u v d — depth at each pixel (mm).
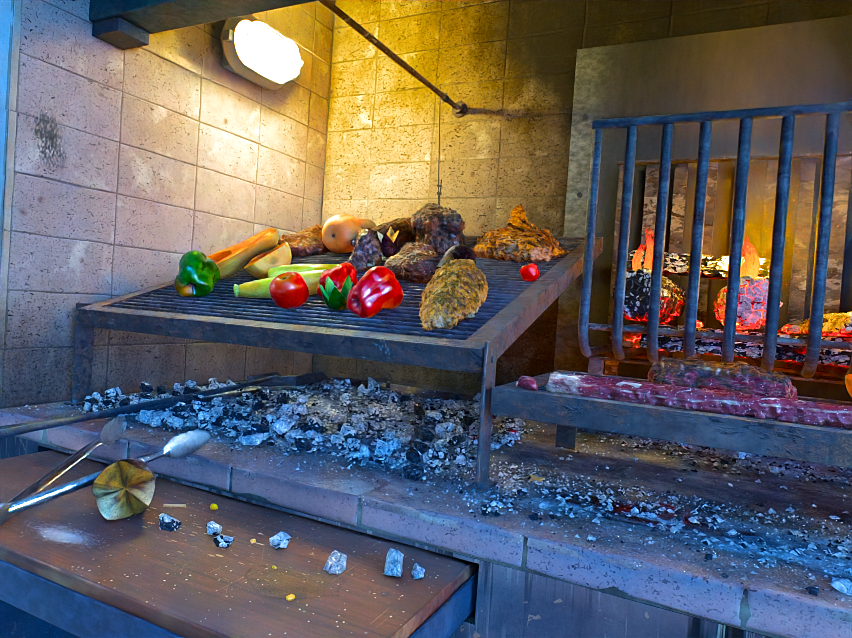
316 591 688
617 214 1687
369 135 2094
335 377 2107
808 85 1513
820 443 715
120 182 1464
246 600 657
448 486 927
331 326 1091
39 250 1304
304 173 2080
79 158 1368
